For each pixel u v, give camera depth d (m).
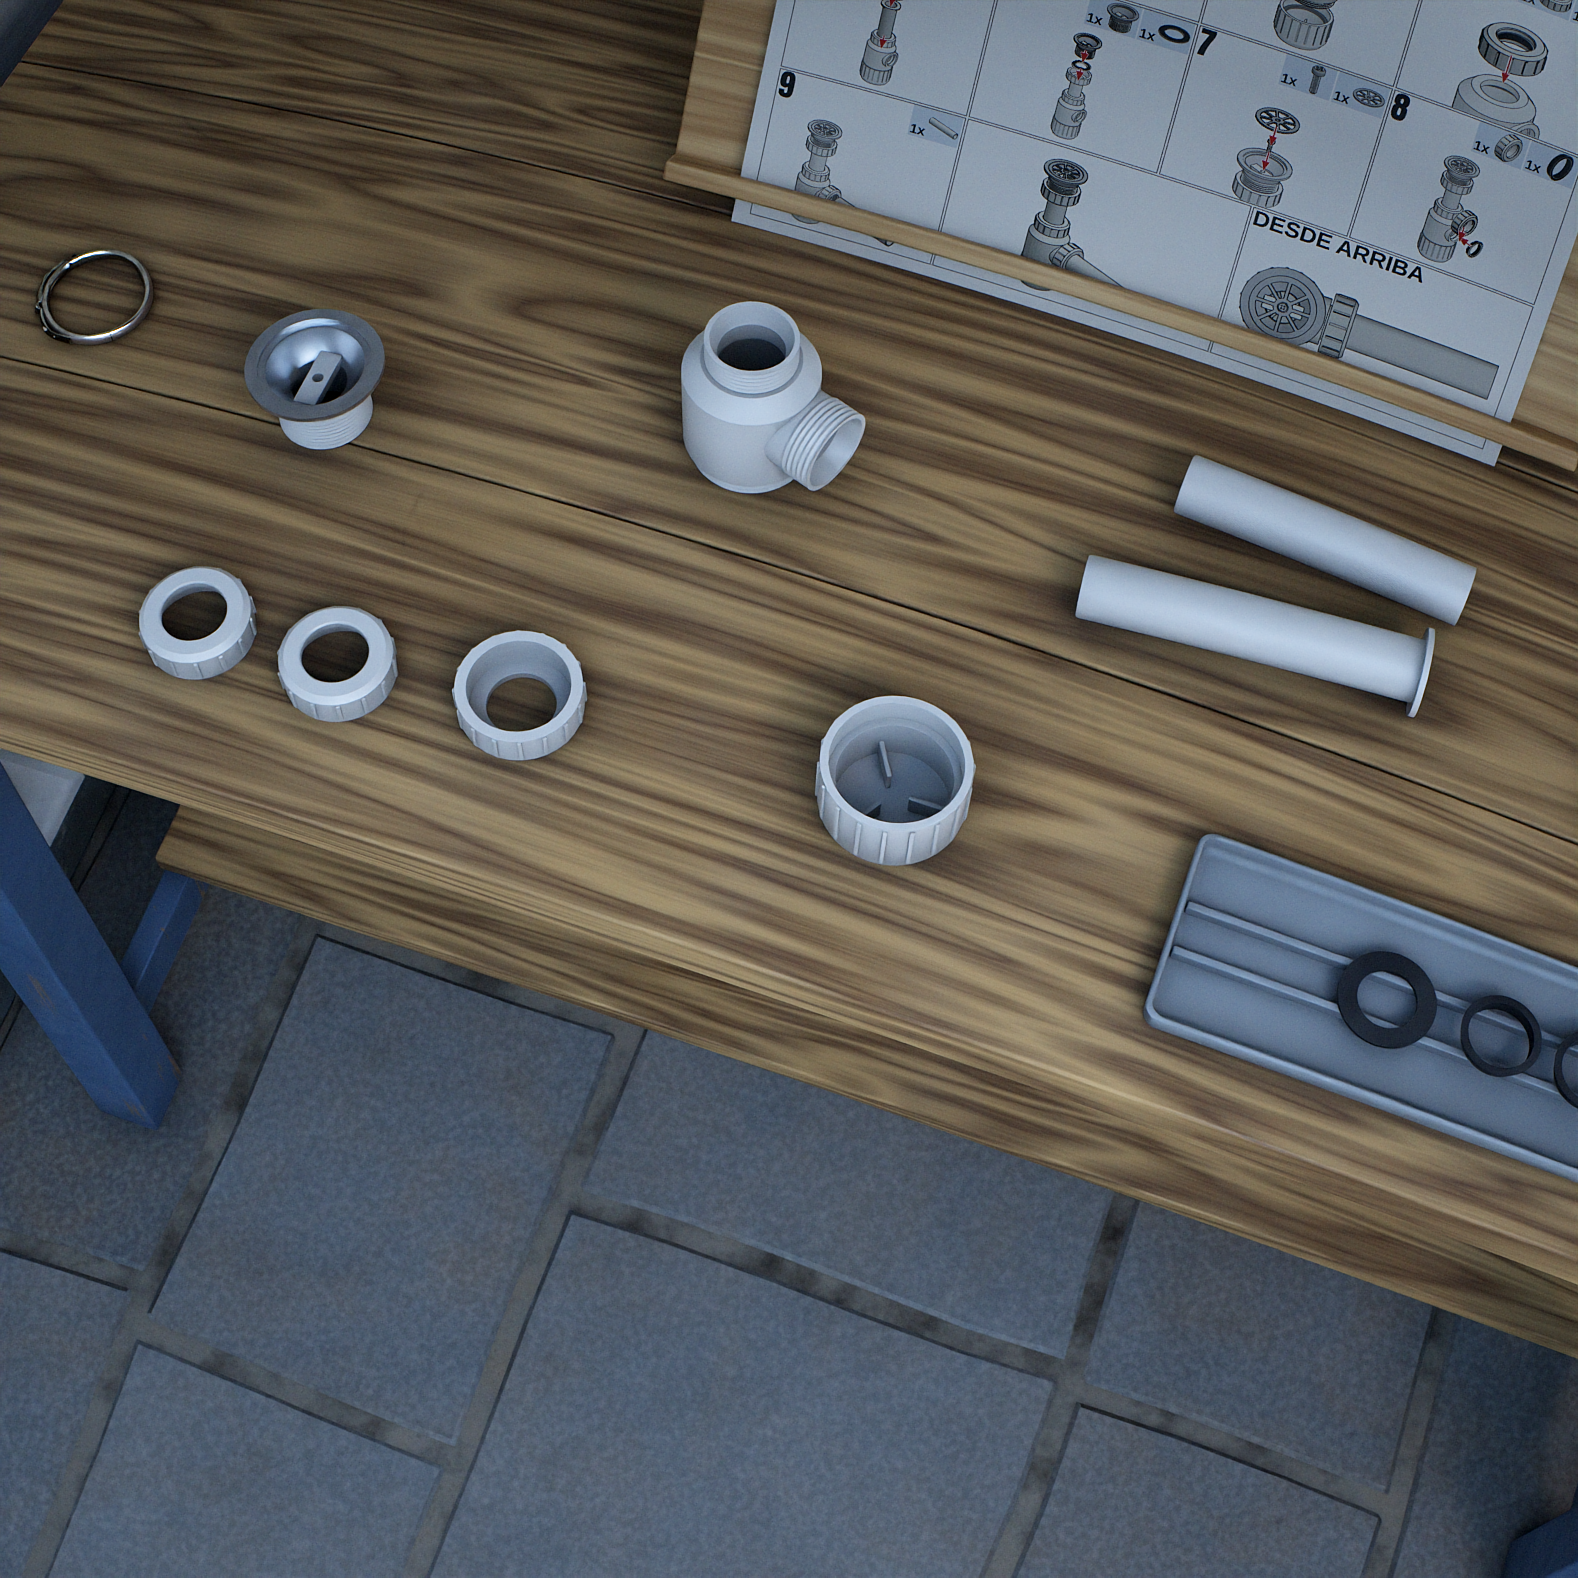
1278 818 1.171
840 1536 1.953
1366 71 1.105
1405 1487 1.959
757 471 1.195
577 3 1.316
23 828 1.570
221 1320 2.006
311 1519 1.964
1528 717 1.185
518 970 1.903
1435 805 1.173
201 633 1.206
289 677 1.176
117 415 1.243
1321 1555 1.942
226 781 1.184
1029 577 1.207
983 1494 1.960
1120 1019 1.145
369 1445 1.979
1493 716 1.185
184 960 2.087
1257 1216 1.844
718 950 1.157
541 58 1.304
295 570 1.215
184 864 1.932
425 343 1.250
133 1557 1.958
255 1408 1.988
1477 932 1.140
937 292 1.255
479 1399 1.990
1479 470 1.224
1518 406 1.207
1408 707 1.176
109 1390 1.997
